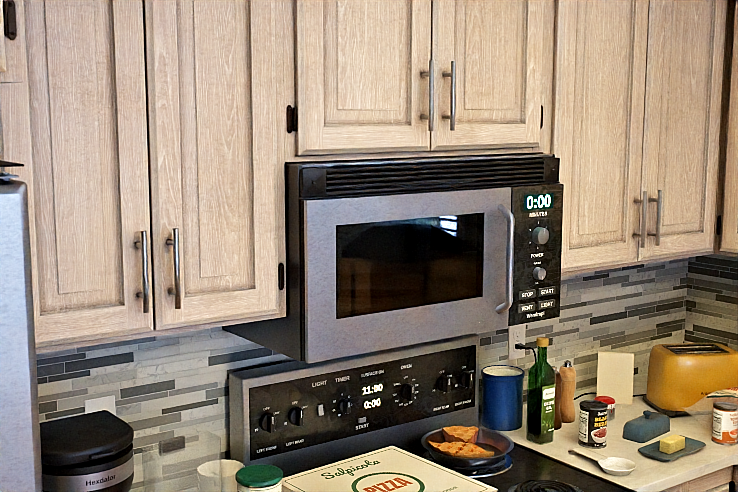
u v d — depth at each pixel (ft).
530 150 7.882
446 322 7.215
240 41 6.175
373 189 6.736
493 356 9.352
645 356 10.747
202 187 6.119
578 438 8.704
